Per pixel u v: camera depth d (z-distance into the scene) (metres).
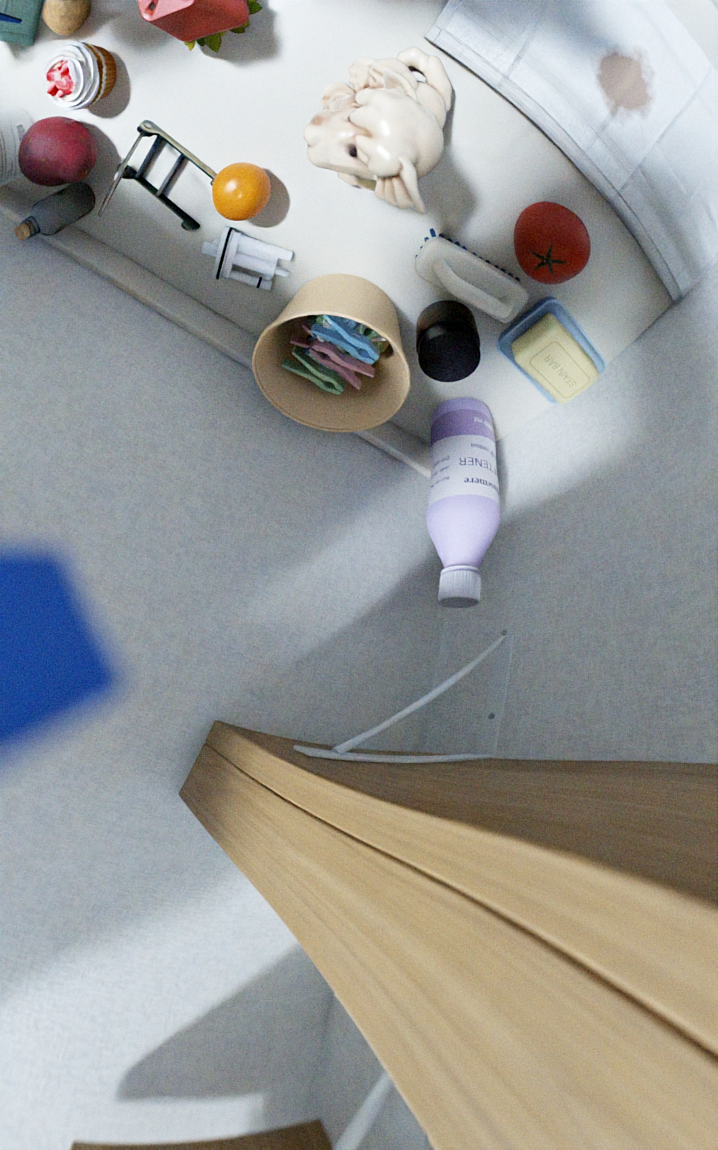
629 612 0.127
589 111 0.164
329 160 0.184
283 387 0.369
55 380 0.315
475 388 0.362
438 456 0.342
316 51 0.233
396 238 0.304
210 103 0.287
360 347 0.310
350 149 0.172
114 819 0.109
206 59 0.263
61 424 0.293
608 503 0.206
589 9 0.116
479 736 0.157
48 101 0.330
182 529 0.281
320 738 0.196
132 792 0.130
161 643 0.218
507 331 0.297
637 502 0.177
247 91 0.271
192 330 0.406
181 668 0.210
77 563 0.232
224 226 0.360
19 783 0.106
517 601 0.237
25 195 0.425
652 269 0.204
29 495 0.247
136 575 0.244
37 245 0.401
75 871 0.068
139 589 0.238
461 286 0.250
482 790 0.059
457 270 0.269
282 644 0.246
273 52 0.243
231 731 0.158
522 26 0.153
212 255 0.361
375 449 0.416
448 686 0.178
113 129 0.331
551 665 0.159
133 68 0.285
